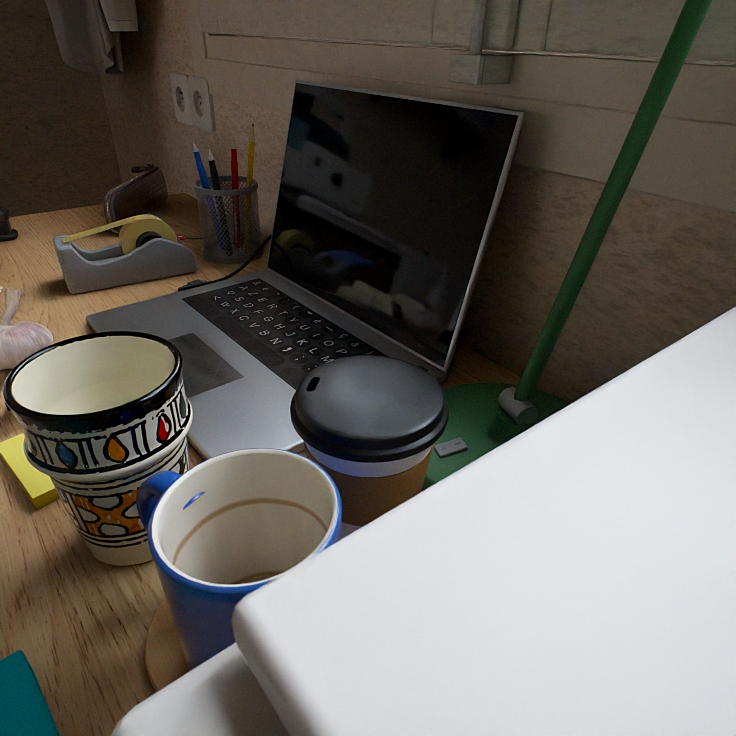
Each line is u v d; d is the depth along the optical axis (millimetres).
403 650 108
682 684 104
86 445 259
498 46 423
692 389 192
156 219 665
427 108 478
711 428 173
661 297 409
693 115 355
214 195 682
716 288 377
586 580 123
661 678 105
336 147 571
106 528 296
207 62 851
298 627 112
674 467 157
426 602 118
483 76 427
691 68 348
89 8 974
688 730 97
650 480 152
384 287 538
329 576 123
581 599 119
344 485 296
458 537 133
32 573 315
